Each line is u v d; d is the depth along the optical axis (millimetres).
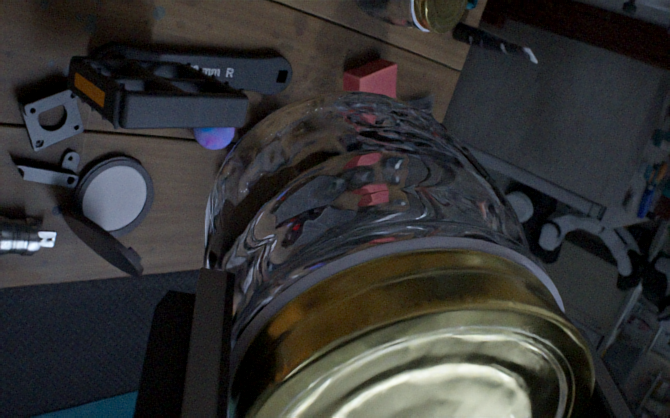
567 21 1904
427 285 87
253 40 494
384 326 82
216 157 520
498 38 671
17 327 1394
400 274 91
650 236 4168
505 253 100
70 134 397
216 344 89
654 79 1875
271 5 491
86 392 1671
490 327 87
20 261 410
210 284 100
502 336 90
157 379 84
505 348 92
